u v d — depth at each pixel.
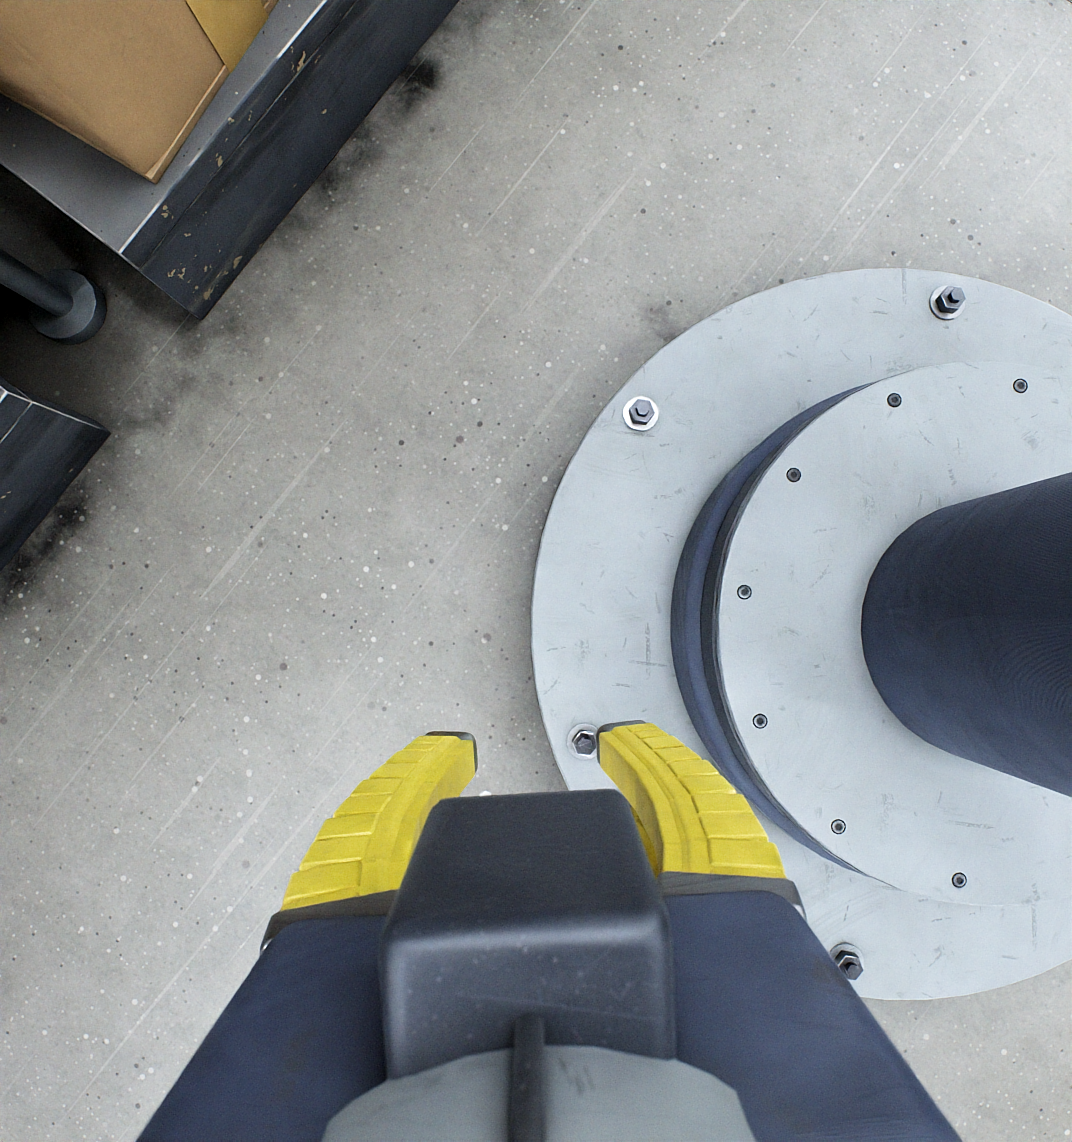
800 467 0.340
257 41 0.403
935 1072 0.460
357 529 0.485
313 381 0.491
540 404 0.486
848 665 0.335
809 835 0.339
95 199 0.401
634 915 0.062
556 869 0.071
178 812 0.479
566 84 0.496
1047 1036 0.460
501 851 0.076
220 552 0.487
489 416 0.487
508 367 0.488
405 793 0.159
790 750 0.334
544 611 0.433
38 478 0.461
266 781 0.479
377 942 0.091
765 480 0.340
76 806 0.481
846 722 0.334
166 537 0.488
